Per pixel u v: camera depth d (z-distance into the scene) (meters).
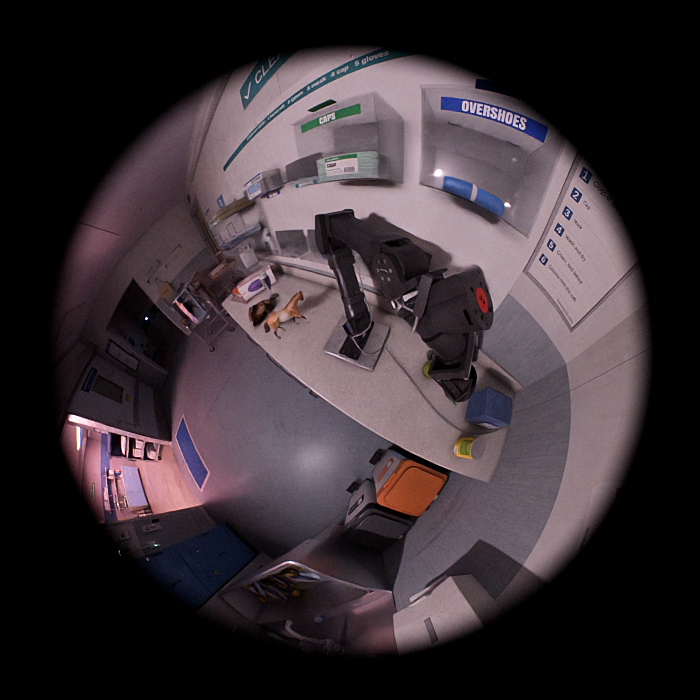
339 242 0.309
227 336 1.850
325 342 0.602
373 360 0.540
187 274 1.422
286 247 0.655
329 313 0.672
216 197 0.373
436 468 0.732
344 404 0.488
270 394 1.418
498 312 0.309
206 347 1.804
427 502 0.447
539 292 0.138
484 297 0.104
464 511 0.240
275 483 0.975
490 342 0.407
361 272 0.562
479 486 0.291
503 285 0.233
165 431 0.917
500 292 0.255
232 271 1.277
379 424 0.450
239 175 0.217
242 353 1.679
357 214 0.347
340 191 0.286
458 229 0.220
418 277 0.136
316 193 0.316
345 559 0.215
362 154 0.105
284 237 0.591
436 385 0.491
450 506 0.340
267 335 0.643
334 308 0.684
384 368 0.537
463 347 0.182
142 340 1.166
